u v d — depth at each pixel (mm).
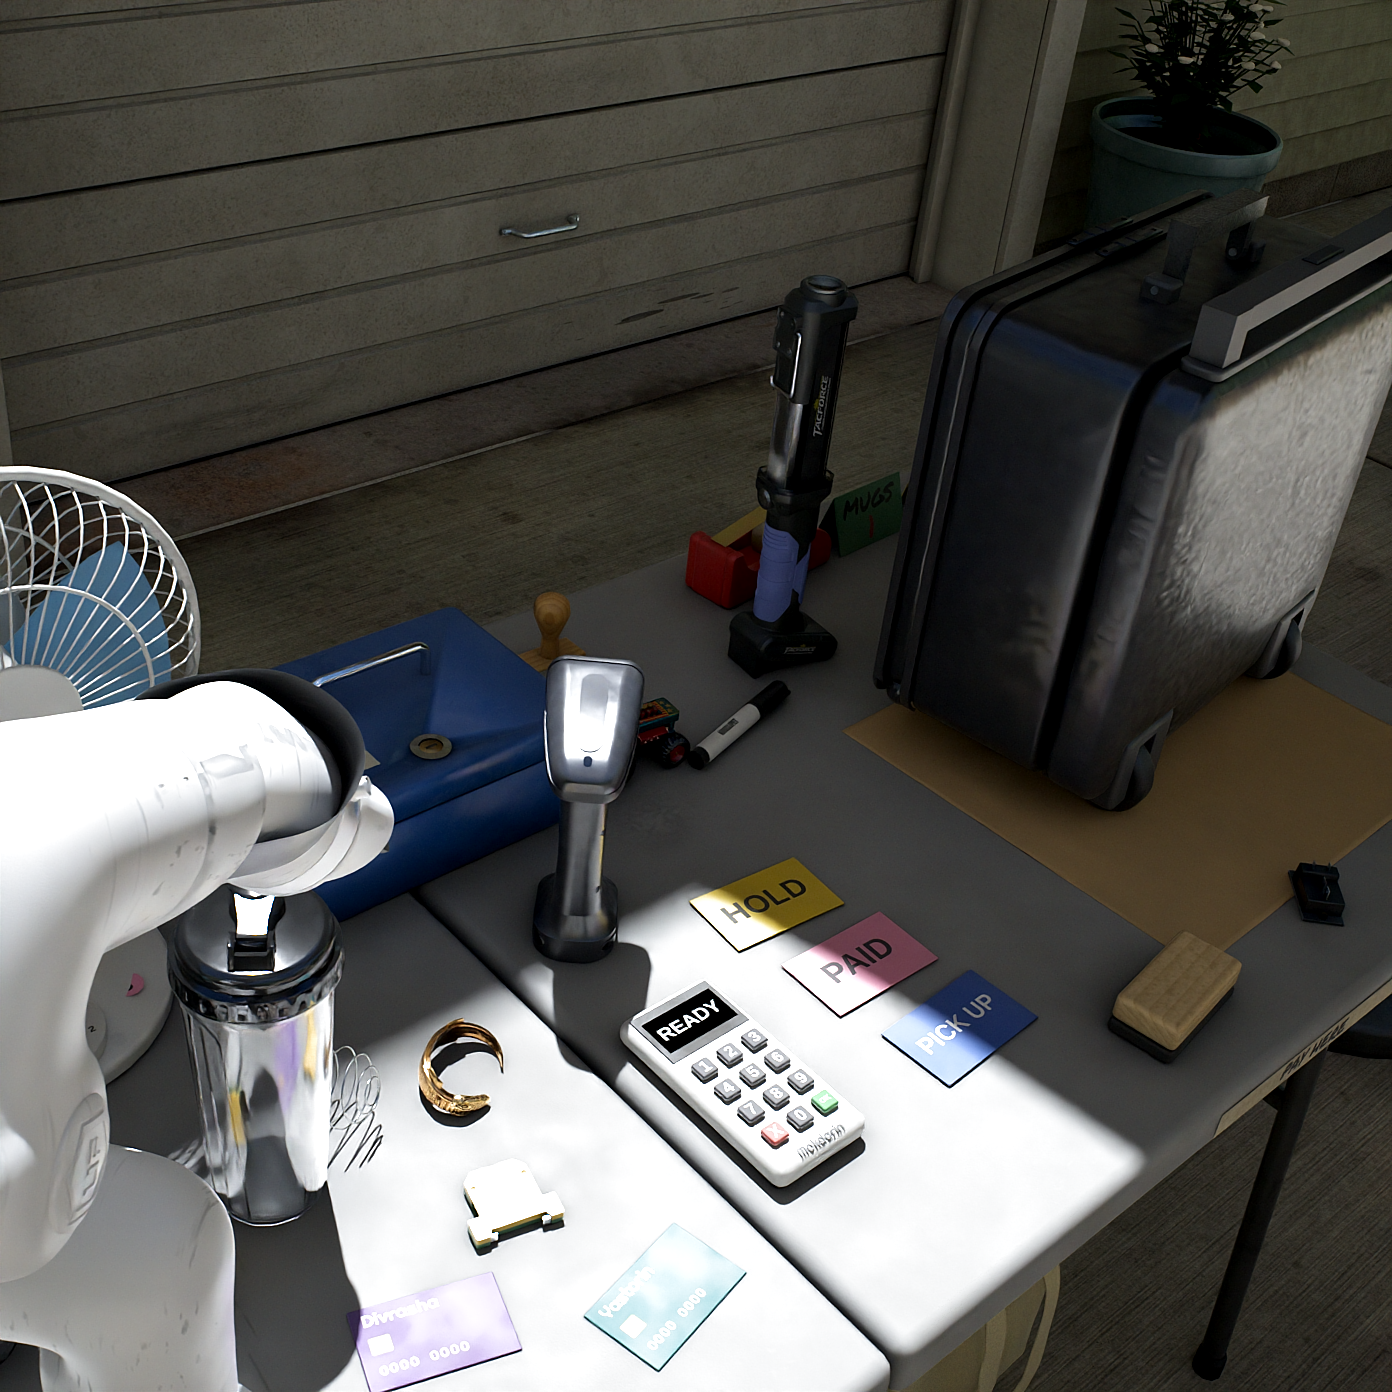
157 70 2860
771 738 1473
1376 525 3558
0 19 2657
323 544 3091
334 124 3127
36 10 2686
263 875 767
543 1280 1013
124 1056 1102
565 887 1200
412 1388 949
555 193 3541
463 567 3075
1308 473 1408
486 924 1253
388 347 3453
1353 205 5279
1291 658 1588
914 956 1266
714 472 3461
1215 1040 1230
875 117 4069
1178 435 1192
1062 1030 1223
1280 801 1471
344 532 3132
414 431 3477
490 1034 1151
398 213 3317
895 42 3994
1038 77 3994
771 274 4089
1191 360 1209
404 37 3137
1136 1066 1202
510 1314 993
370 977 1198
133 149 2897
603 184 3614
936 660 1404
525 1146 1092
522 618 1586
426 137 3274
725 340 3993
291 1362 954
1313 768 1515
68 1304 677
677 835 1356
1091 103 4227
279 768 728
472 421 3538
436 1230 1034
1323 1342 1926
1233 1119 1211
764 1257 1042
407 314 3438
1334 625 3211
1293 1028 1248
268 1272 999
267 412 3327
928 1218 1078
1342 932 1340
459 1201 1053
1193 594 1313
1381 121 5237
